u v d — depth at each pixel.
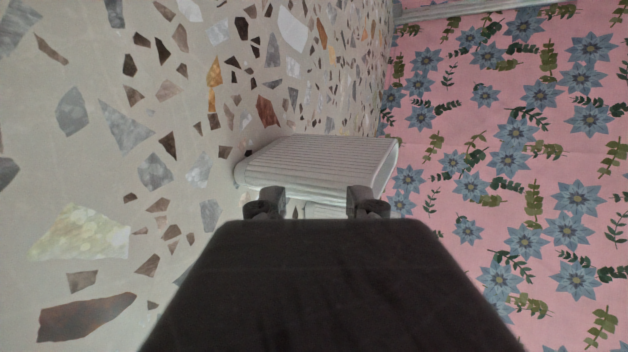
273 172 0.183
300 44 0.265
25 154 0.102
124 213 0.137
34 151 0.104
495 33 0.513
